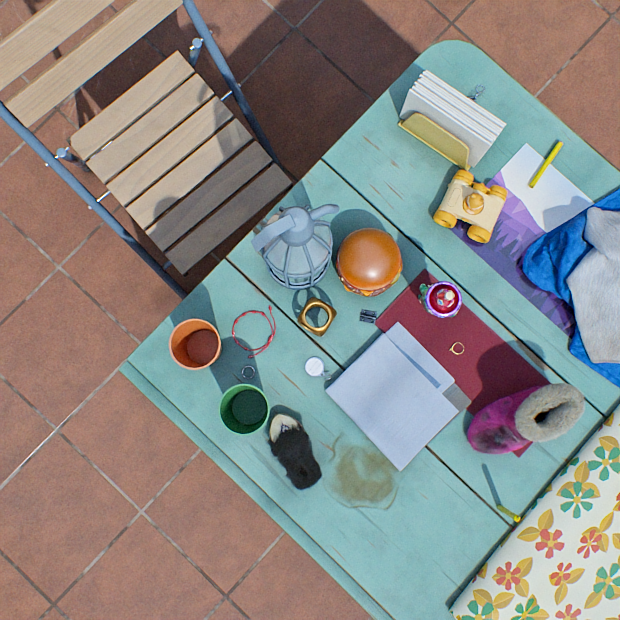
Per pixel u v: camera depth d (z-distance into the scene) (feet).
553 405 3.593
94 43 4.294
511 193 4.063
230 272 4.011
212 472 6.294
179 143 5.047
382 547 3.874
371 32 6.684
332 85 6.635
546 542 3.808
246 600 6.194
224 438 3.923
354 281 3.787
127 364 4.037
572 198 4.062
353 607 6.194
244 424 3.908
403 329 3.968
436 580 3.860
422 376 3.941
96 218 6.502
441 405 3.937
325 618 6.184
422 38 6.682
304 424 3.933
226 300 3.996
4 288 6.436
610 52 6.677
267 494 3.899
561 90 6.642
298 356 3.969
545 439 3.595
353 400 3.908
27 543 6.229
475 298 4.014
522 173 4.075
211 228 4.989
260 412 3.925
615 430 3.874
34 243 6.479
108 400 6.348
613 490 3.841
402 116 4.050
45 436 6.316
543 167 4.048
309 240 3.218
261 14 6.694
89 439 6.314
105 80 6.624
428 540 3.879
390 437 3.899
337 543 3.874
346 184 4.063
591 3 6.719
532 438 3.583
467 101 3.706
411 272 4.018
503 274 4.019
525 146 4.090
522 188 4.066
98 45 4.316
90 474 6.286
